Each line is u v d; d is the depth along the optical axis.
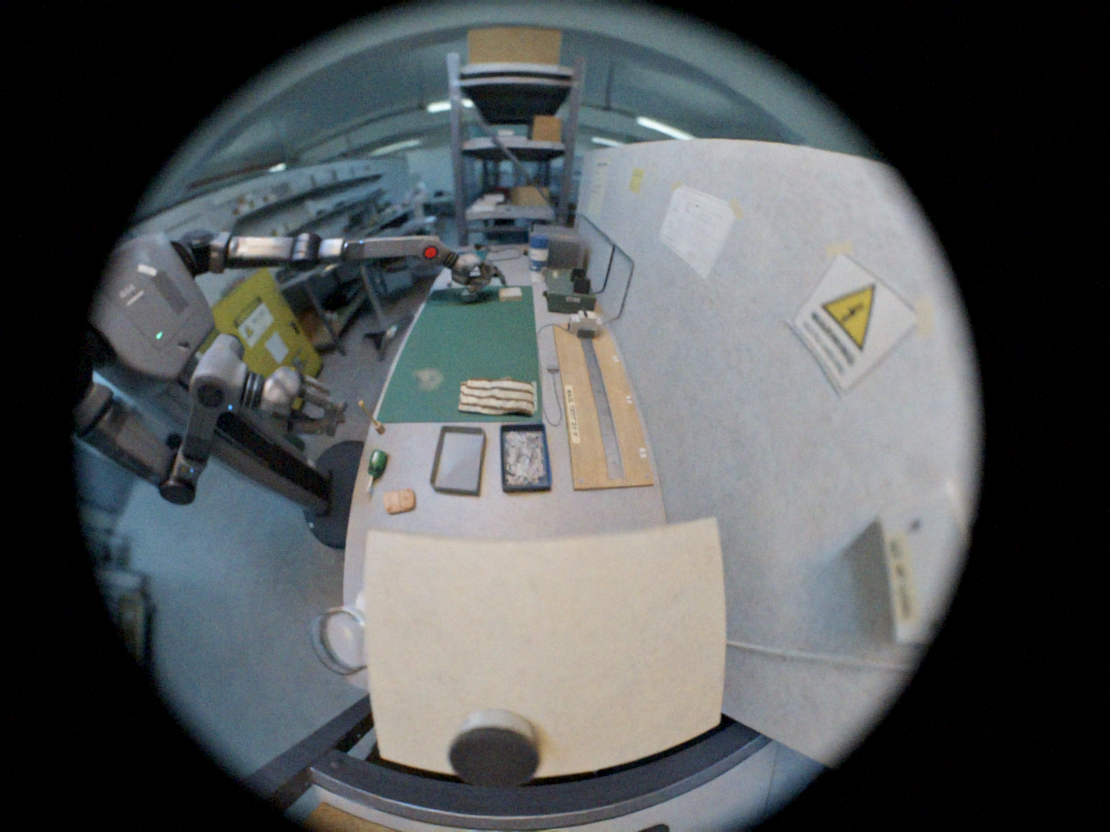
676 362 0.406
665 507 0.445
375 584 0.189
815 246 0.080
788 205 0.083
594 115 1.623
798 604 0.111
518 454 0.483
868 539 0.058
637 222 0.430
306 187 0.837
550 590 0.202
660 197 0.306
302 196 0.971
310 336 1.711
